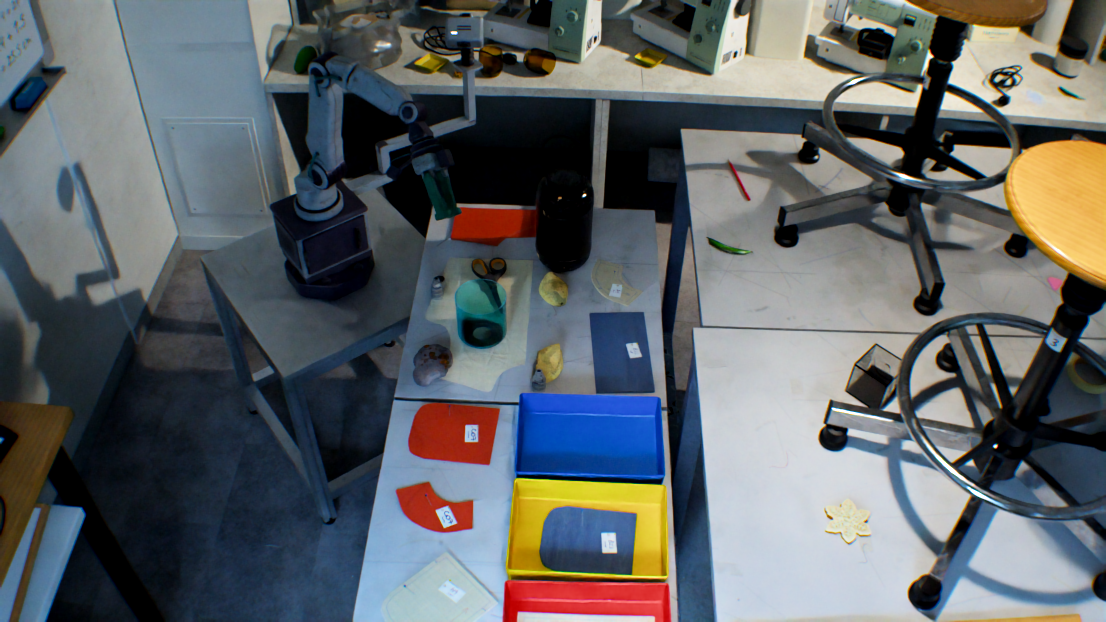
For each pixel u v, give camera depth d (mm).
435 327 2272
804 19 3127
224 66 3035
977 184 1847
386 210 2729
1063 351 1378
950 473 1404
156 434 2932
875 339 1905
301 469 2687
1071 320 1347
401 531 1861
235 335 2765
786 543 1557
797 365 1851
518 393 2129
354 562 2629
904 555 1538
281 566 2609
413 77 3097
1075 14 3428
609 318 2299
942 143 2029
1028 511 1350
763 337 1905
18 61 2318
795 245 2107
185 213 3469
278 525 2708
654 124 3986
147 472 2823
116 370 3062
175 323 3293
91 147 2805
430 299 2341
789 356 1868
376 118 4006
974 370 1702
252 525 2703
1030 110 3069
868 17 3063
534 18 3188
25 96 2285
